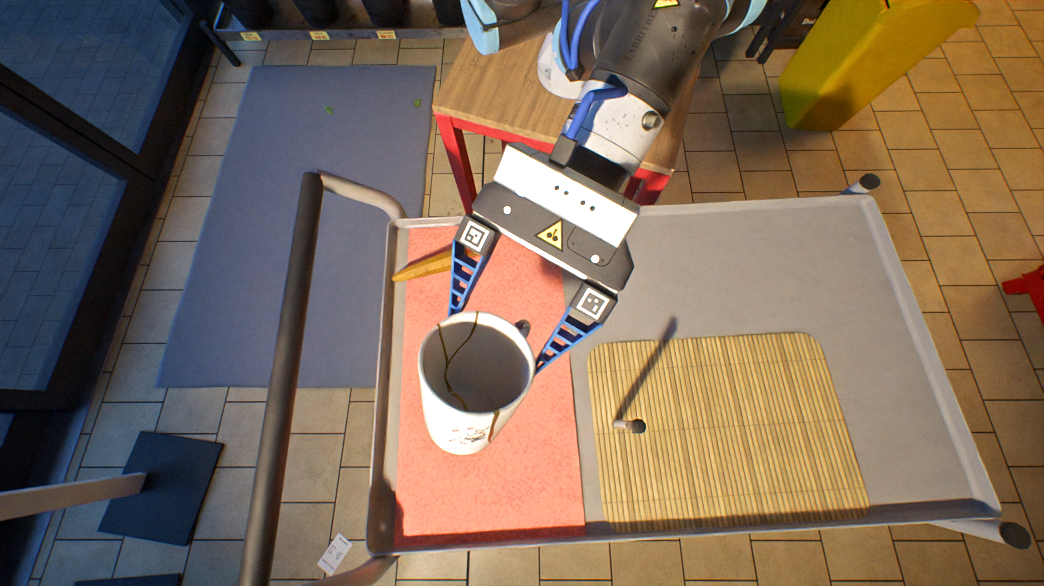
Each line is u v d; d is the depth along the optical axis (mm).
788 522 488
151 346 1461
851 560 1211
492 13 495
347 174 1700
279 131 1782
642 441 521
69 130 1366
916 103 1800
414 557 1227
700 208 634
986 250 1552
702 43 252
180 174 1716
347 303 1504
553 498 499
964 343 1430
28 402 1250
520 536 485
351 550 1235
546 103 672
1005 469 1291
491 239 309
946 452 514
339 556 1229
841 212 635
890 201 1631
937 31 1277
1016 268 1525
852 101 1580
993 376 1390
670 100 262
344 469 1314
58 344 1345
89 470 1322
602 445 520
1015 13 1984
